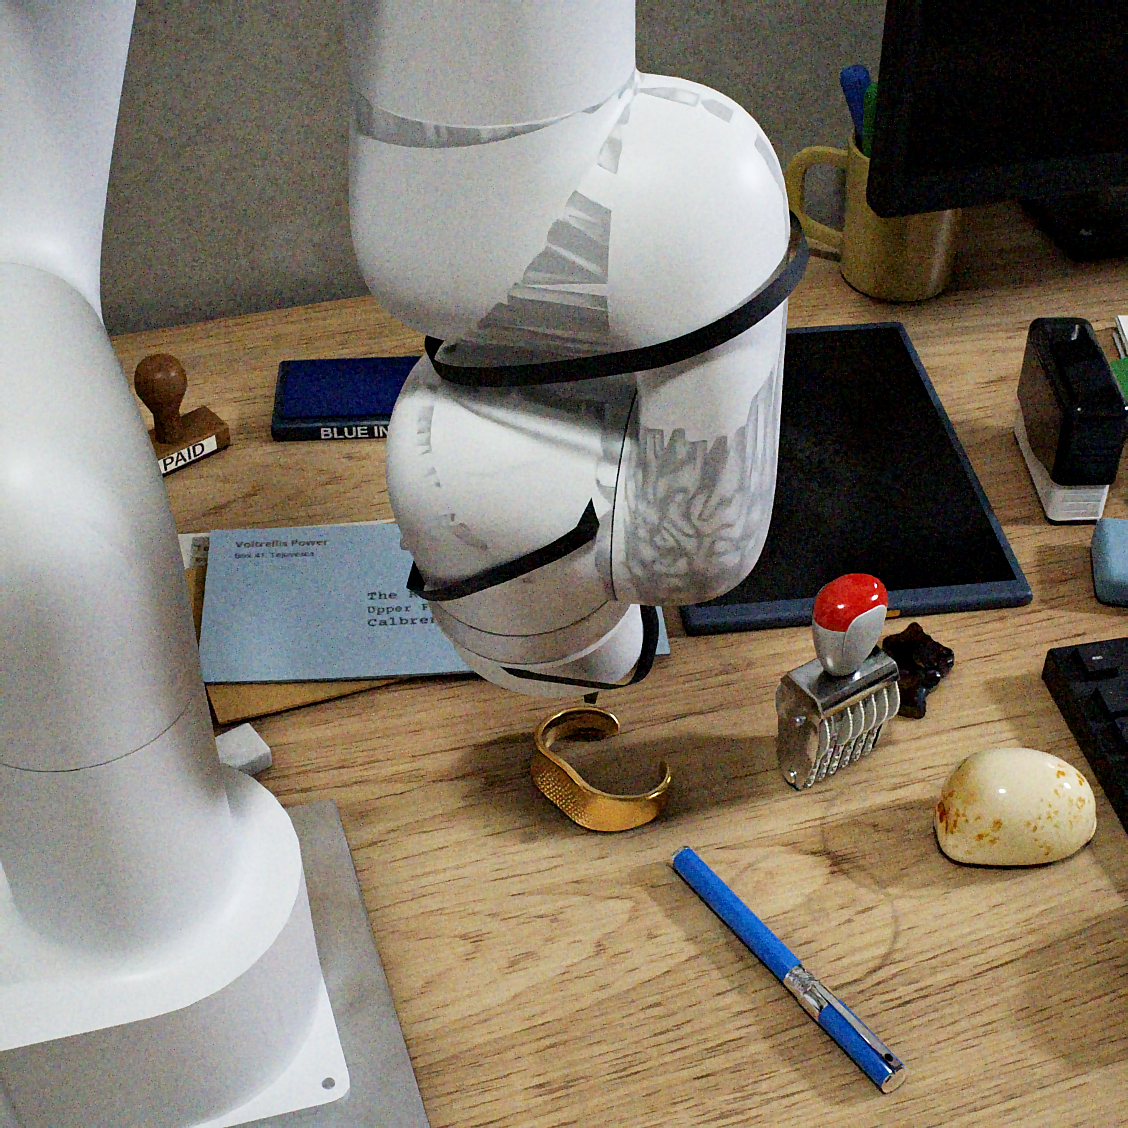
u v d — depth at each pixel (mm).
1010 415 985
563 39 440
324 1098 626
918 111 853
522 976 696
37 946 586
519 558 544
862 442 949
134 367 1018
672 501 518
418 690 818
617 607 605
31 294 524
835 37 1079
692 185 463
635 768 781
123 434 492
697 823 757
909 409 972
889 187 878
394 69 448
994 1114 647
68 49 521
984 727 801
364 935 689
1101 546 868
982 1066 663
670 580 542
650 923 716
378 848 746
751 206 472
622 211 462
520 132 452
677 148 463
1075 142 891
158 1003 574
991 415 985
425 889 729
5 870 576
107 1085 586
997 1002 686
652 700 814
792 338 1025
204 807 569
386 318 1057
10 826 545
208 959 588
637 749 790
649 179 461
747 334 486
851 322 1056
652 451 509
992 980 694
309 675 813
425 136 456
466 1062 665
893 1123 644
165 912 575
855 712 746
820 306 1069
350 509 919
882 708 752
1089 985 691
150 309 1064
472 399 534
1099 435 871
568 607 581
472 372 513
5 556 465
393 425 548
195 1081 600
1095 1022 678
